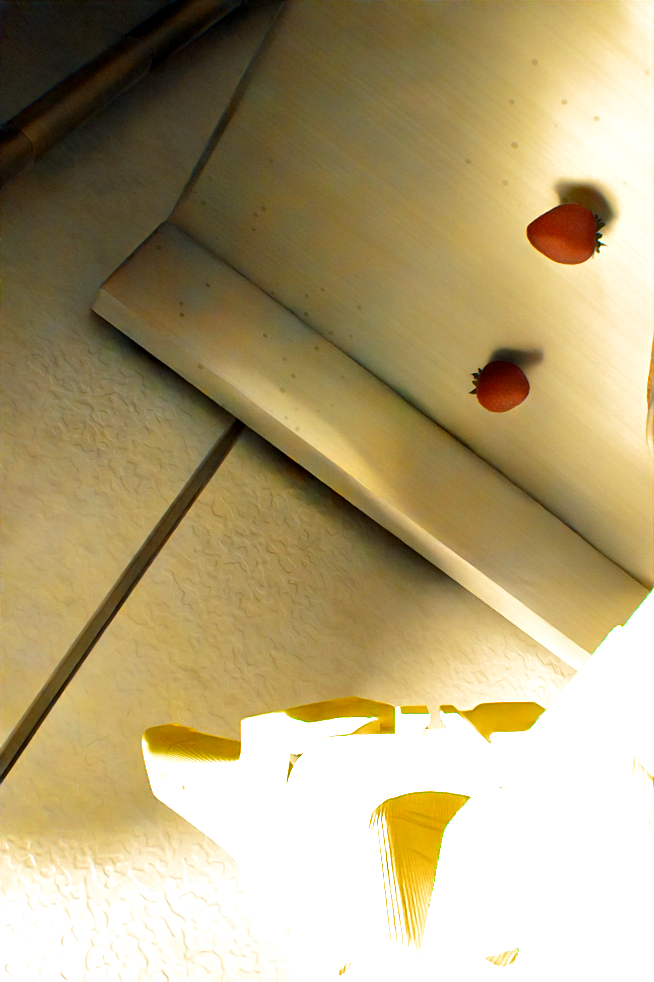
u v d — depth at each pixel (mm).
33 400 442
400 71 368
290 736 168
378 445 480
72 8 558
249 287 485
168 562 440
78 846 370
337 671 456
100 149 521
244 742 180
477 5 334
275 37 379
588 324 418
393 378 495
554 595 491
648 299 395
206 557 450
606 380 436
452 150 385
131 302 450
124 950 360
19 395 440
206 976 369
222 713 422
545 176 375
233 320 472
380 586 486
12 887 351
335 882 116
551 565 499
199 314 465
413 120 382
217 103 577
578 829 65
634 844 59
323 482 480
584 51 329
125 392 466
